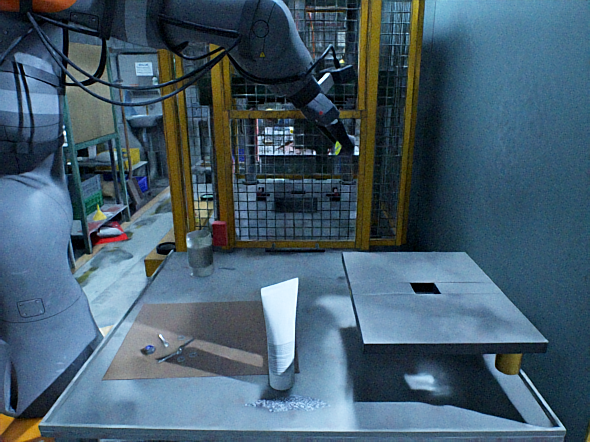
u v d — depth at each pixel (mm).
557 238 638
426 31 1333
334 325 827
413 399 634
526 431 561
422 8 1021
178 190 1170
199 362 718
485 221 898
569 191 608
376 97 1045
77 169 3121
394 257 800
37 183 756
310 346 763
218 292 955
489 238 878
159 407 619
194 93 5722
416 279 713
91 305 2584
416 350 545
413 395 642
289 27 703
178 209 1187
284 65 749
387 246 1231
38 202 725
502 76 818
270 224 1394
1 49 679
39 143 731
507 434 563
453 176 1095
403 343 542
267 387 661
